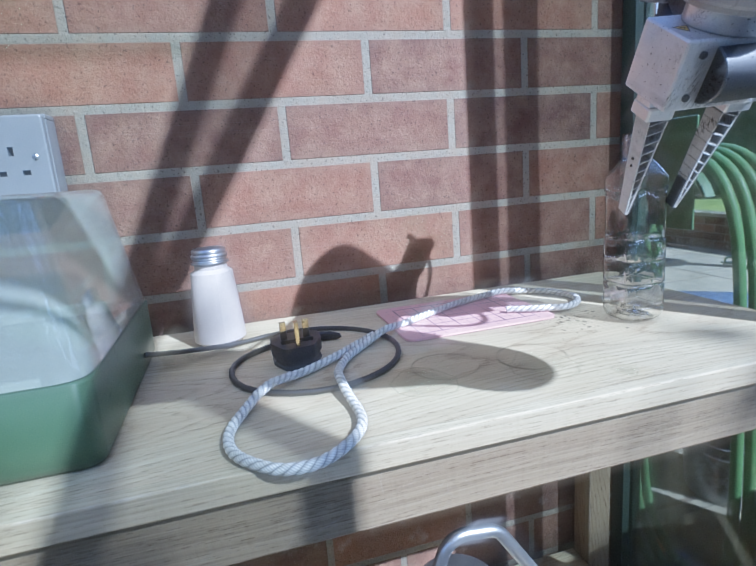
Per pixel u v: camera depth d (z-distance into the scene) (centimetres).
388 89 66.4
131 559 32.2
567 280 75.4
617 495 88.0
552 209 76.1
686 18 40.0
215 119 61.5
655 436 42.3
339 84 64.6
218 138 62.0
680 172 51.0
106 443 34.8
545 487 85.3
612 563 91.7
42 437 32.7
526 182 74.1
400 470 36.3
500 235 74.6
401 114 67.4
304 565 75.7
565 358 46.5
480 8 67.7
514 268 76.2
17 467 32.6
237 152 62.8
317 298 68.9
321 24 62.8
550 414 37.9
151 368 52.3
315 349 48.9
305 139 64.7
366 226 68.9
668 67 40.0
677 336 49.8
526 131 72.7
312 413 39.7
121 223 60.8
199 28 59.3
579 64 73.0
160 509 31.2
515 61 70.4
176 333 64.8
